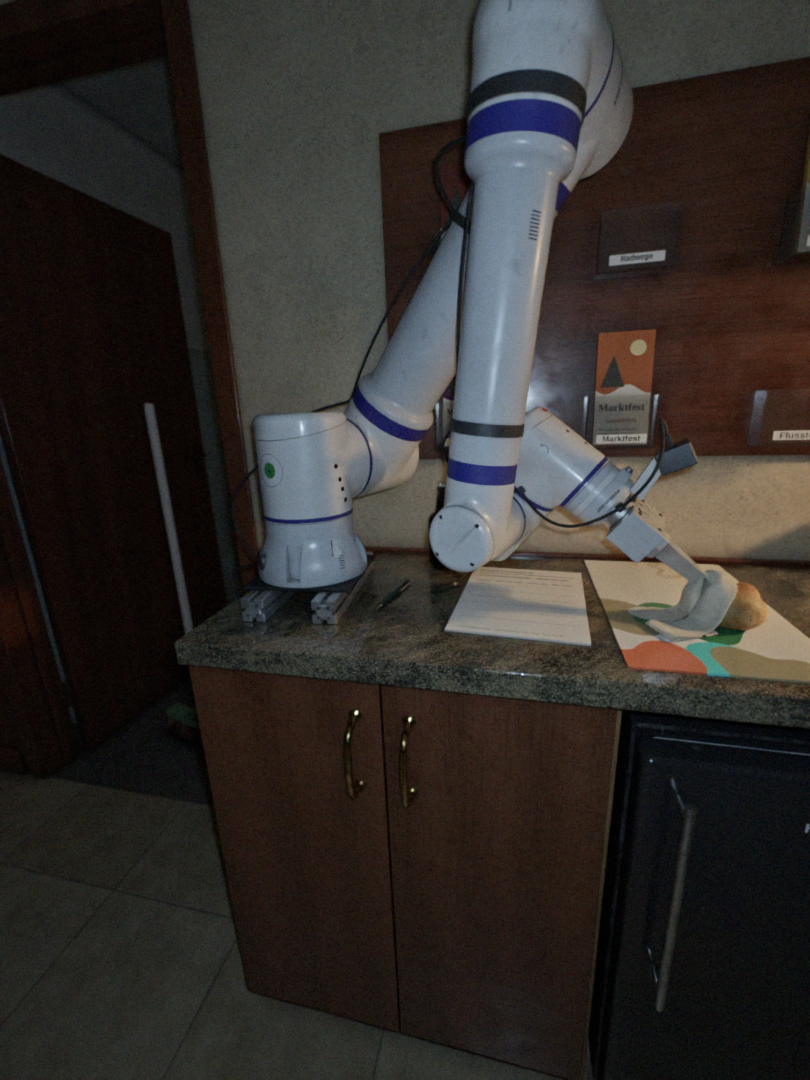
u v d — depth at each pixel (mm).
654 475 635
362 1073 900
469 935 769
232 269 1038
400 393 814
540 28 459
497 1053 832
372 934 821
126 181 2143
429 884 758
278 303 1035
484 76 494
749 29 748
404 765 650
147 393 1994
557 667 607
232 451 1147
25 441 1525
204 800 1553
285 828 798
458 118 867
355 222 955
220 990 1038
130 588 1947
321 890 820
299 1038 954
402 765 650
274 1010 1000
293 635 721
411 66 862
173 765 1715
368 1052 929
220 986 1046
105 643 1842
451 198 880
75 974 1079
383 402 823
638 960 676
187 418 2228
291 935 872
